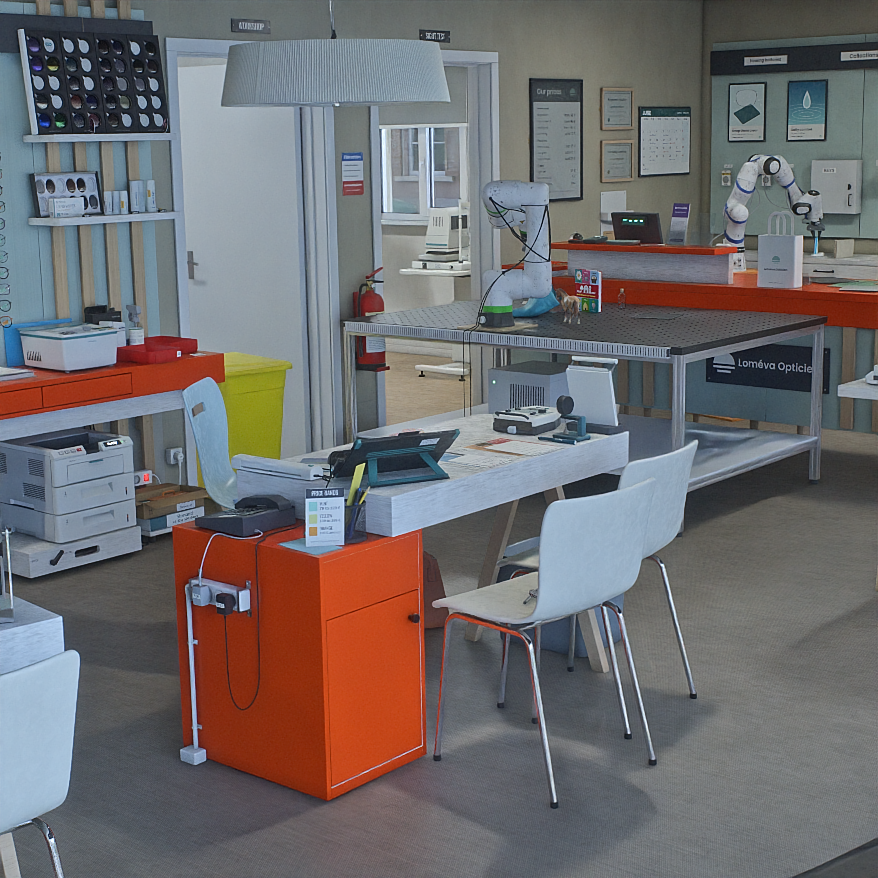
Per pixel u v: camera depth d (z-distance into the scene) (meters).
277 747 4.049
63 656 2.708
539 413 4.837
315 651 3.898
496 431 4.859
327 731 3.928
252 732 4.104
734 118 9.988
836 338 7.414
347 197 7.806
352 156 7.796
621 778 4.078
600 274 7.576
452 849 3.690
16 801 2.728
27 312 6.417
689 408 8.015
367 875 3.567
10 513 6.273
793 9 9.639
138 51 6.608
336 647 3.921
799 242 7.575
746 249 10.111
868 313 7.263
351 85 3.814
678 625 4.625
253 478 4.324
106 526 6.238
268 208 7.904
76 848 3.732
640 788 4.013
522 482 4.424
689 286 7.877
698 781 4.050
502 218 7.196
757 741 4.308
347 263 7.858
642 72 9.619
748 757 4.199
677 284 7.921
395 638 4.094
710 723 4.446
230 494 5.060
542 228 6.918
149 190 6.637
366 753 4.054
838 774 4.077
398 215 12.053
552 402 7.451
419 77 3.909
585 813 3.872
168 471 7.131
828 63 9.490
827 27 9.511
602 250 8.131
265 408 7.277
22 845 3.754
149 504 6.520
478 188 8.685
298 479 4.225
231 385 7.115
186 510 6.696
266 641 4.012
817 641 5.141
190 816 3.897
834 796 3.943
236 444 7.206
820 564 6.052
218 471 5.107
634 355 6.442
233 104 3.940
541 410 4.835
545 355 8.572
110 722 4.540
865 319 7.278
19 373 6.066
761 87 9.830
